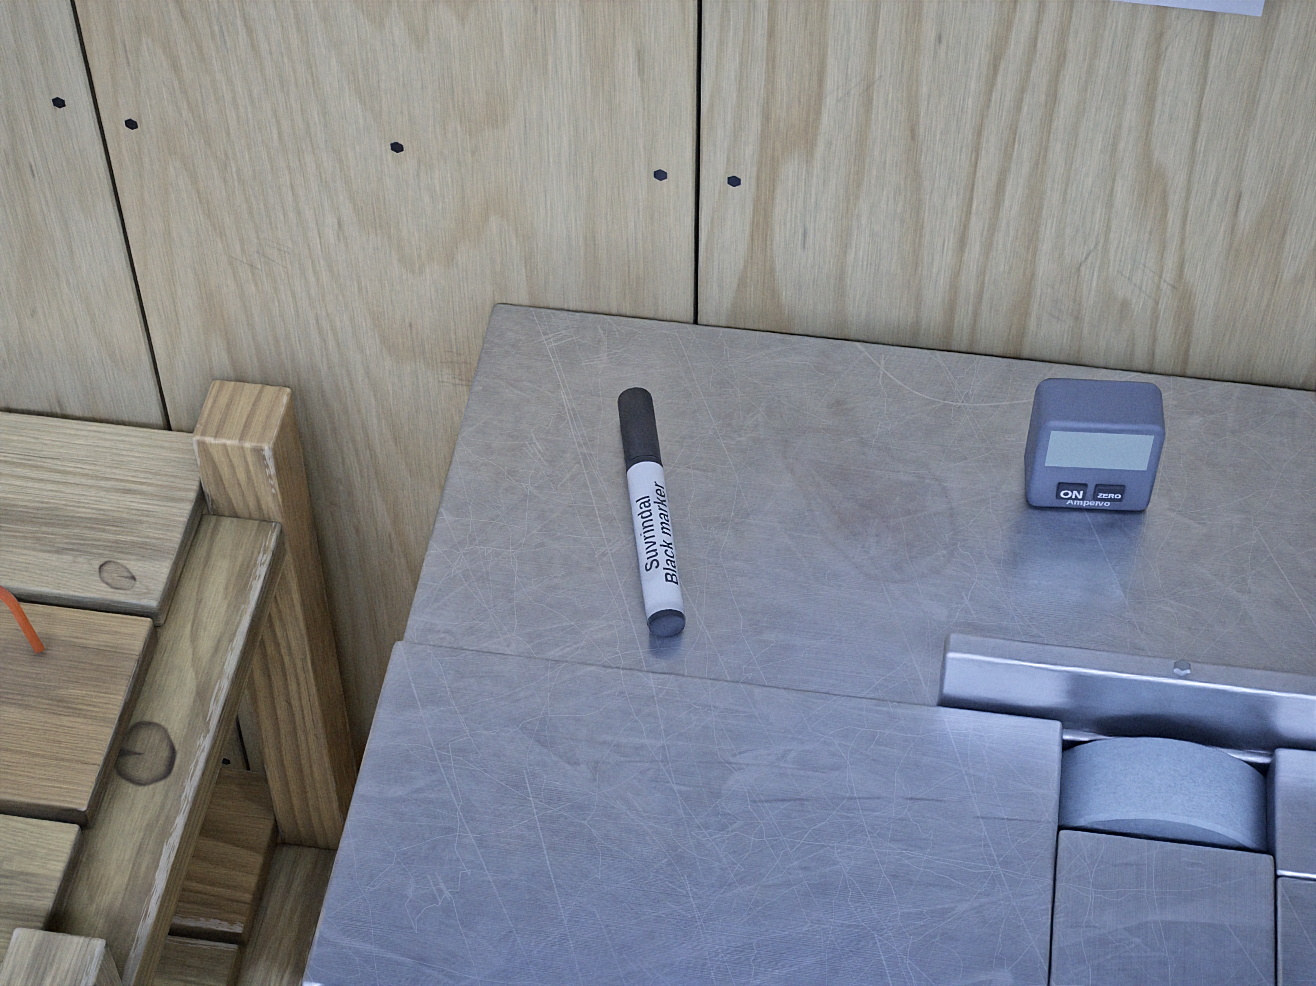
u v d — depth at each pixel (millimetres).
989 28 1090
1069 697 1051
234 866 1539
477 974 979
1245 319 1200
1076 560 1132
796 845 1017
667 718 1059
